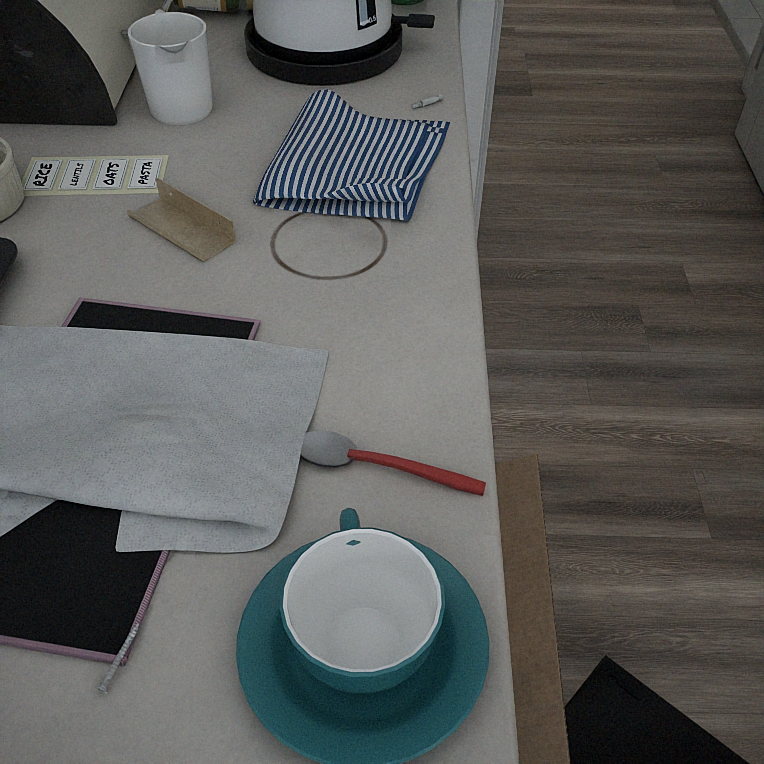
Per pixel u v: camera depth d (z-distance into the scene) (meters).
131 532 0.530
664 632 1.472
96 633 0.485
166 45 0.802
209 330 0.656
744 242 2.221
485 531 0.538
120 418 0.574
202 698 0.464
